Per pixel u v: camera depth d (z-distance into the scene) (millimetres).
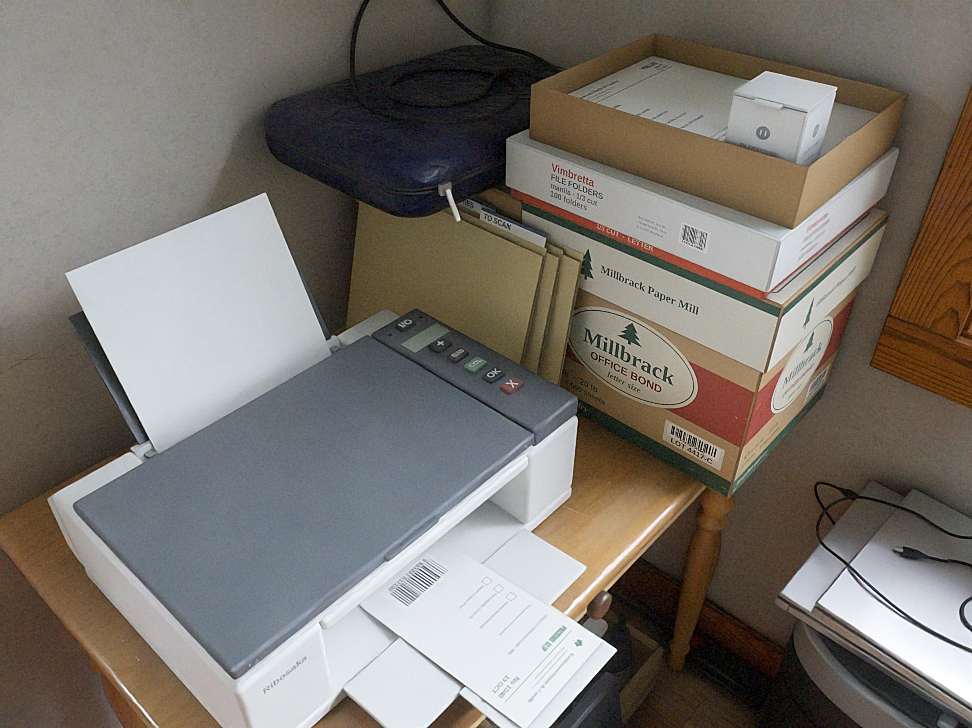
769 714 1077
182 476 739
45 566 841
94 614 797
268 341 882
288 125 915
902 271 952
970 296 895
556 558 815
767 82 730
